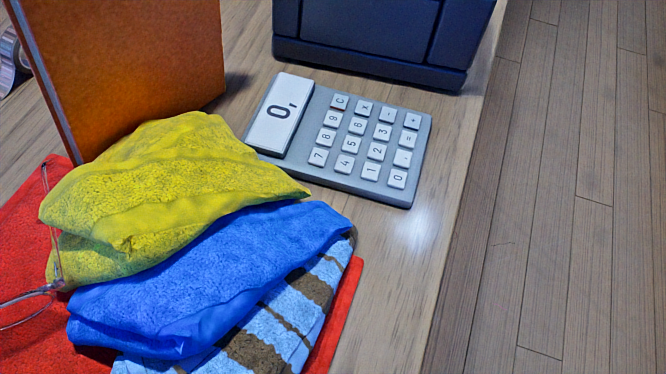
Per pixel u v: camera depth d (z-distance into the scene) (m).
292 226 0.378
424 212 0.439
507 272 1.461
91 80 0.362
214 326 0.306
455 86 0.511
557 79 1.946
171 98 0.440
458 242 1.502
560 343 1.356
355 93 0.512
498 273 1.456
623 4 2.267
